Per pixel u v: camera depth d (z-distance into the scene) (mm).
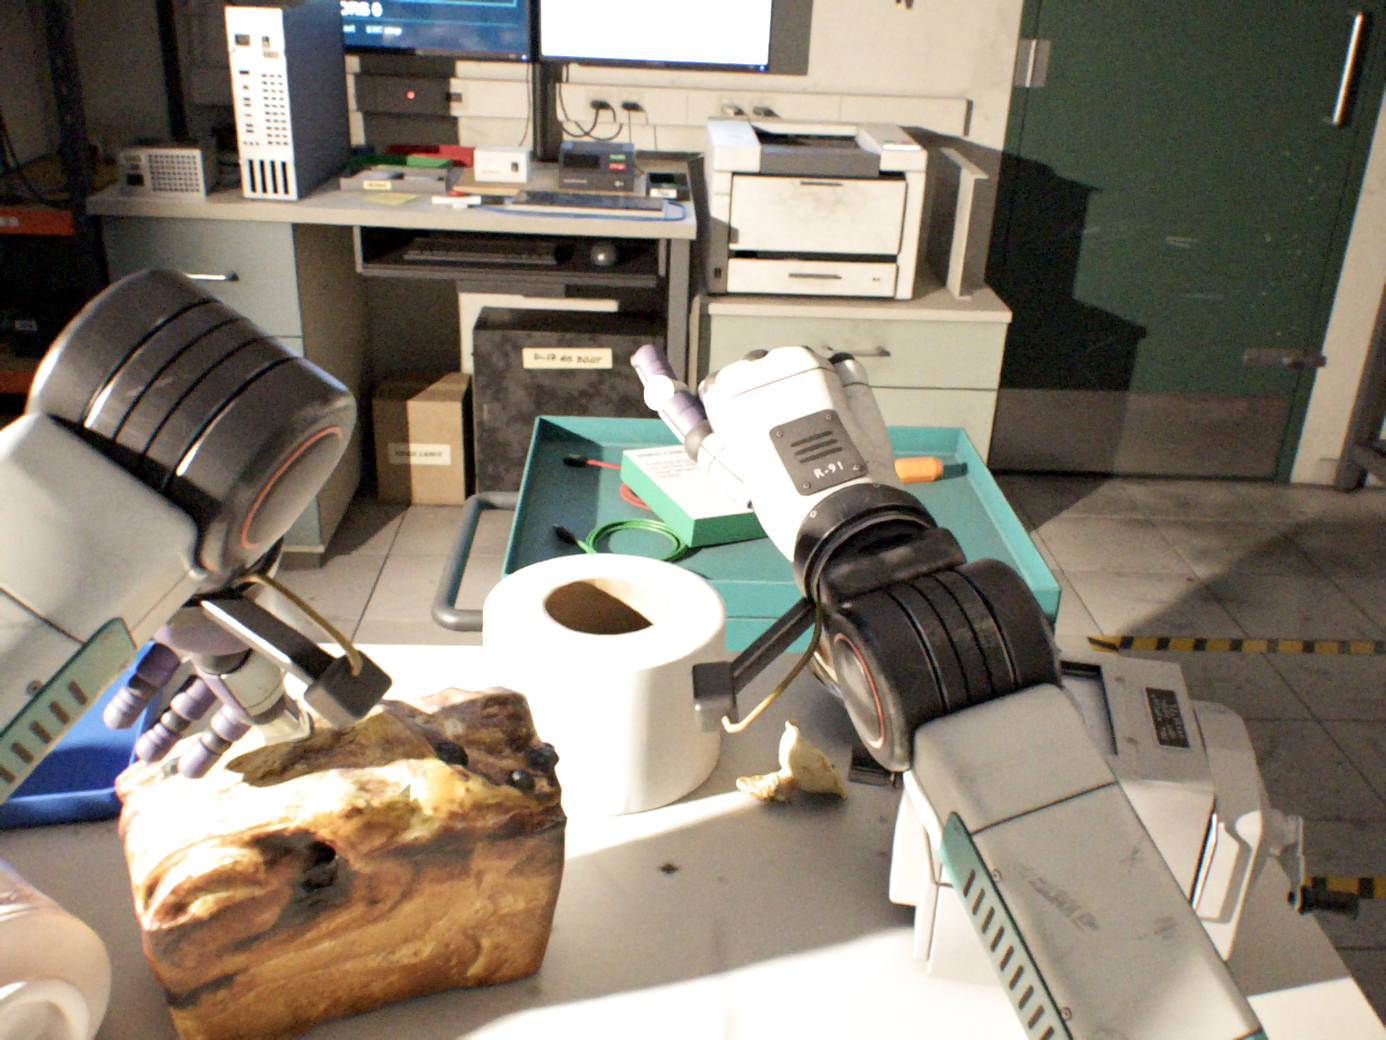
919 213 2654
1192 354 3364
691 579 878
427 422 3079
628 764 802
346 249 2951
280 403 387
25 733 361
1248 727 2424
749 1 2813
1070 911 441
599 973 696
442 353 3300
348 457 3009
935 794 486
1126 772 636
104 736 867
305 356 2615
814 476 585
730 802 833
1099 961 432
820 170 2612
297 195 2483
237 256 2517
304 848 603
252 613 447
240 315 410
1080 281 3276
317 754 629
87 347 380
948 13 3010
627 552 1189
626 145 2748
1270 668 2623
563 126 2991
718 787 847
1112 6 3013
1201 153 3157
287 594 427
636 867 773
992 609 503
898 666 491
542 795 644
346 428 425
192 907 588
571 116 3045
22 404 2926
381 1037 652
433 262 2603
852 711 529
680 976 696
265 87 2403
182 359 383
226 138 2914
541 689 786
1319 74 3089
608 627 892
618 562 896
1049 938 437
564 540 1207
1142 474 3499
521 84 3013
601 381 3071
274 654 436
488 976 679
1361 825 2168
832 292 2700
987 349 2735
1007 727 481
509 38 2828
